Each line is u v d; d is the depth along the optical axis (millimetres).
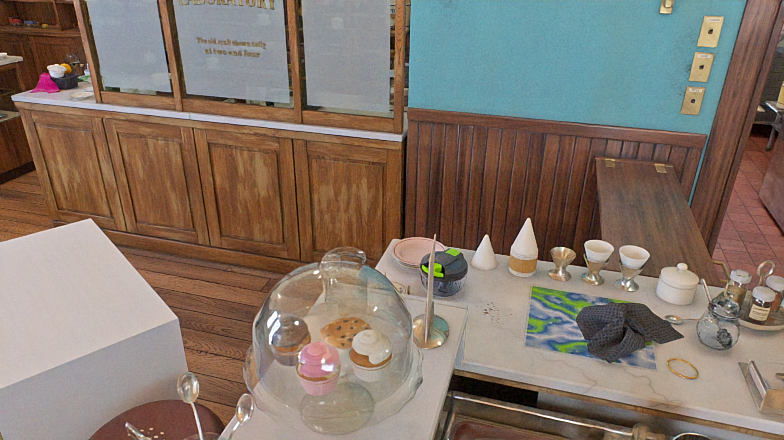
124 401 1452
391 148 2771
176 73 2943
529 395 1878
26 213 3993
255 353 2693
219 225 3308
